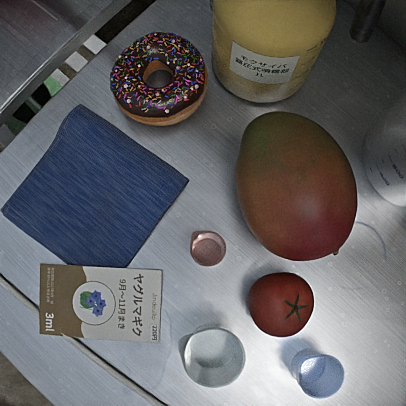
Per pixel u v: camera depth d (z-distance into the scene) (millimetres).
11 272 457
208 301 455
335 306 454
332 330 451
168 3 501
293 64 386
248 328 451
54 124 480
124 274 448
